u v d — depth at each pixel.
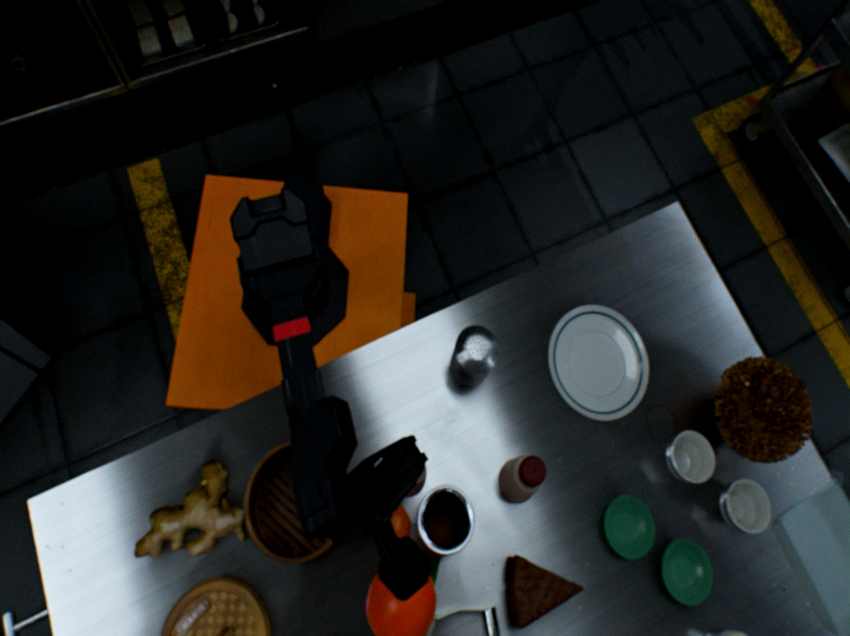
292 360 0.686
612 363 1.024
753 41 2.387
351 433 0.642
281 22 1.930
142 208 1.892
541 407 0.991
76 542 0.857
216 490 0.873
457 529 0.884
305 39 2.171
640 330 1.053
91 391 1.700
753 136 2.175
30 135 2.047
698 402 1.022
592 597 0.905
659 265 1.099
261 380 1.117
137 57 1.828
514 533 0.923
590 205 2.066
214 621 0.816
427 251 1.947
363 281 1.200
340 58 2.296
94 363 1.725
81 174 1.911
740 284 2.027
